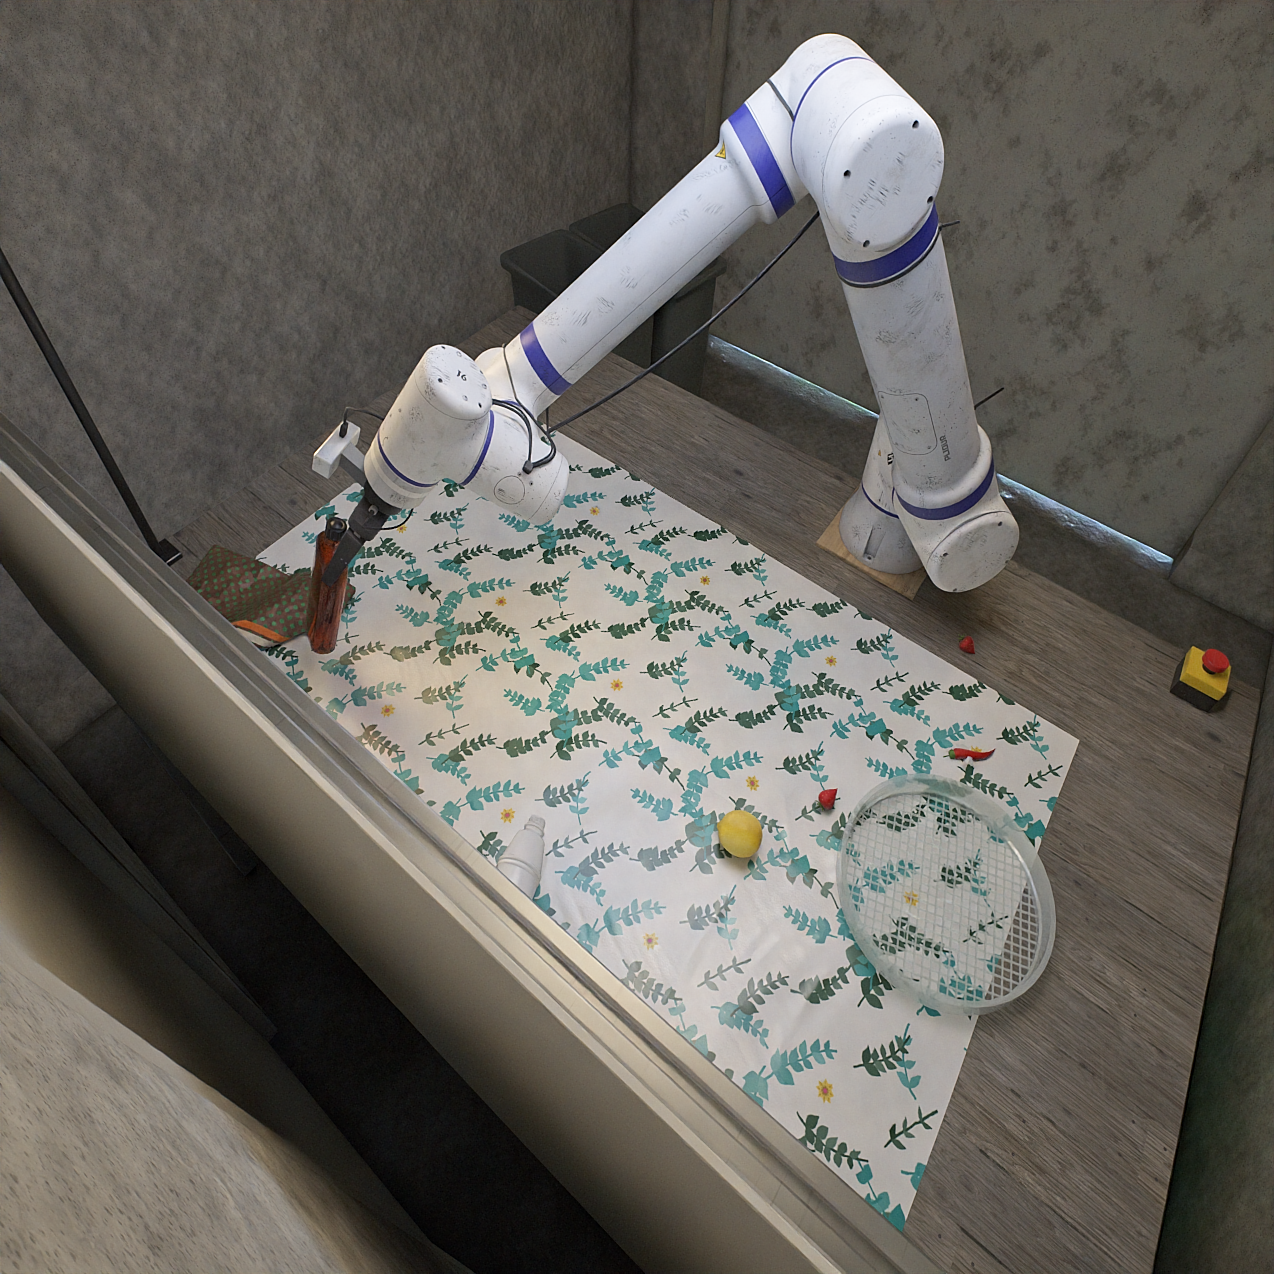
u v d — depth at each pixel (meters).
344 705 1.281
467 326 2.958
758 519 1.592
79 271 1.812
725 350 3.691
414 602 1.422
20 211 1.671
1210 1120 1.683
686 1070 0.387
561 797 1.195
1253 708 1.345
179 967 1.288
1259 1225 1.374
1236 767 1.270
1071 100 2.375
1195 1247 1.519
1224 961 1.959
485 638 1.377
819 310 3.316
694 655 1.372
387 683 1.312
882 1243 0.345
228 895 2.025
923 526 1.231
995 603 1.474
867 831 1.178
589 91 2.968
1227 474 2.655
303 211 2.213
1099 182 2.443
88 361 1.910
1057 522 3.039
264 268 2.188
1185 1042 1.010
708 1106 0.382
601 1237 1.617
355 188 2.320
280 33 1.960
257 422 2.377
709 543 1.540
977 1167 0.918
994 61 2.447
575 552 1.514
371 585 1.444
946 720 1.306
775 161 0.931
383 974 0.871
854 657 1.381
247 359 2.262
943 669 1.372
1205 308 2.442
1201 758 1.279
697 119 3.057
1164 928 1.102
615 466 1.675
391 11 2.179
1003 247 2.723
